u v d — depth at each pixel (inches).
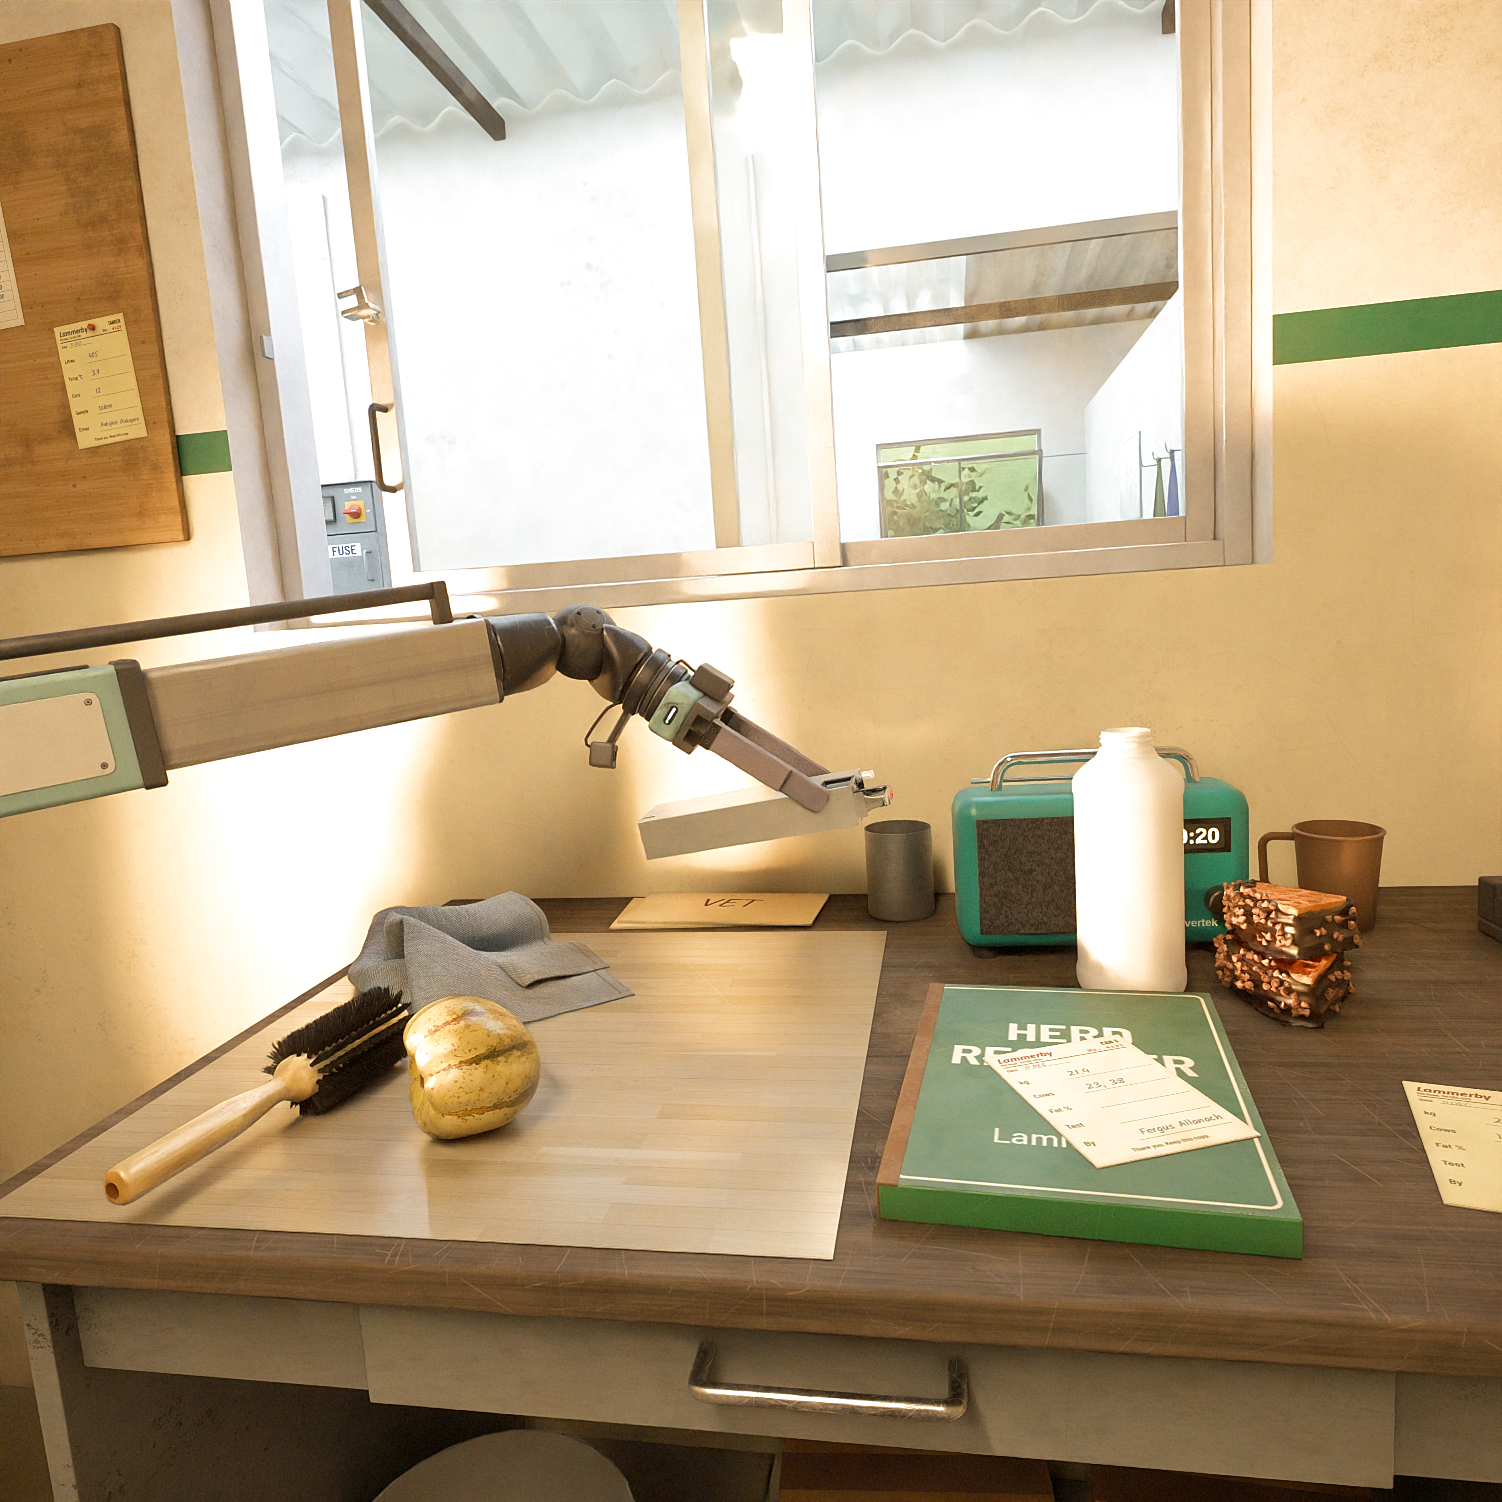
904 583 48.13
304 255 132.02
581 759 49.30
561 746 49.39
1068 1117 24.73
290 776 52.22
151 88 48.35
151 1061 56.23
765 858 48.37
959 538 48.92
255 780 52.61
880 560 49.72
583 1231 22.97
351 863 52.31
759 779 37.34
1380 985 33.41
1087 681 44.64
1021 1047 28.73
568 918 46.80
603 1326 23.55
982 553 48.83
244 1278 23.12
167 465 50.37
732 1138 26.52
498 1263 22.10
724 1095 28.87
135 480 50.79
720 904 46.53
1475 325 40.15
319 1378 26.06
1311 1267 20.24
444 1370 24.50
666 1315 21.33
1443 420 40.81
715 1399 21.64
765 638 46.88
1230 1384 21.10
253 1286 23.10
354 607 34.37
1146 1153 22.96
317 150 129.76
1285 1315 19.06
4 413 51.55
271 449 52.83
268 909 53.56
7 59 48.84
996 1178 22.47
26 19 48.96
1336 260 40.68
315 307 132.75
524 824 50.31
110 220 49.07
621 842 49.54
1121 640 44.15
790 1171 24.81
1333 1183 22.93
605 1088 29.78
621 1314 21.52
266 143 52.17
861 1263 21.29
